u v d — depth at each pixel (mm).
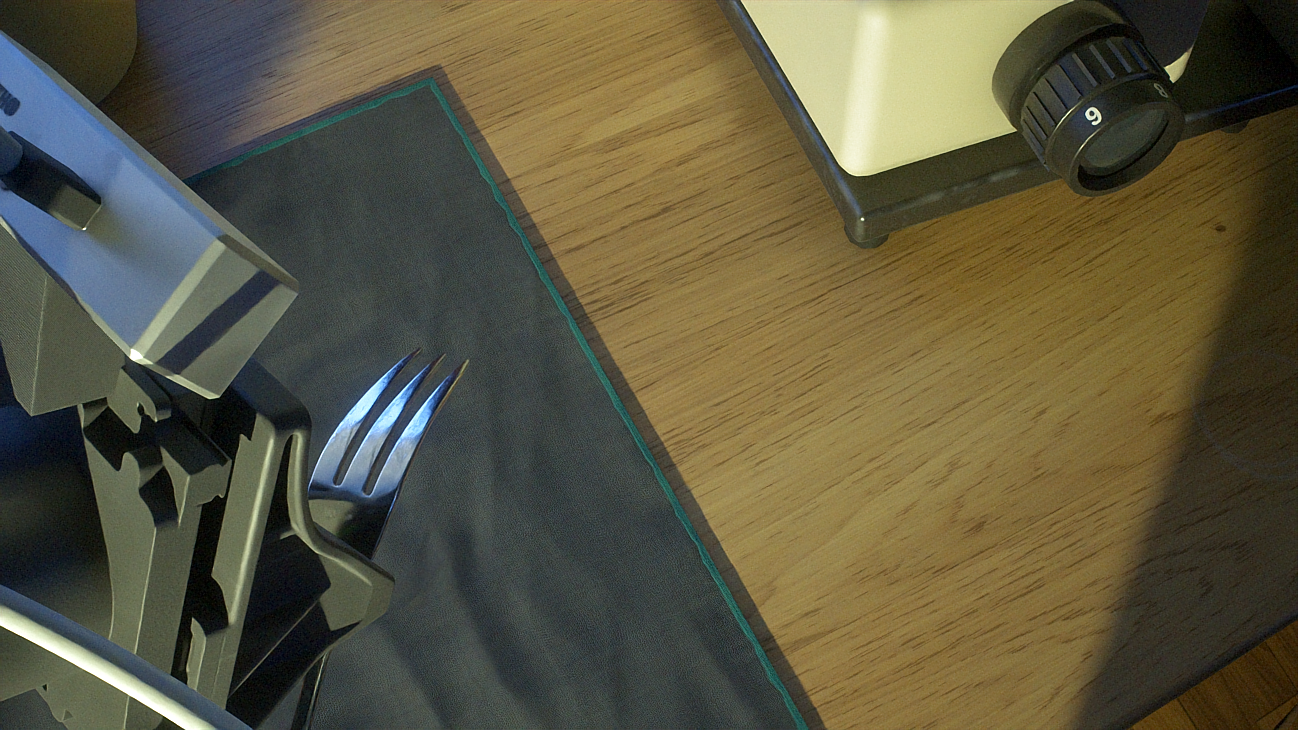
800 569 630
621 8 771
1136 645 615
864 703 603
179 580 285
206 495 277
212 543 302
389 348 674
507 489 643
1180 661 611
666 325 683
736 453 654
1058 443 658
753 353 677
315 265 694
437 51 756
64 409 285
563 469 648
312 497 391
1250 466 654
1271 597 625
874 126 625
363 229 703
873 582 627
